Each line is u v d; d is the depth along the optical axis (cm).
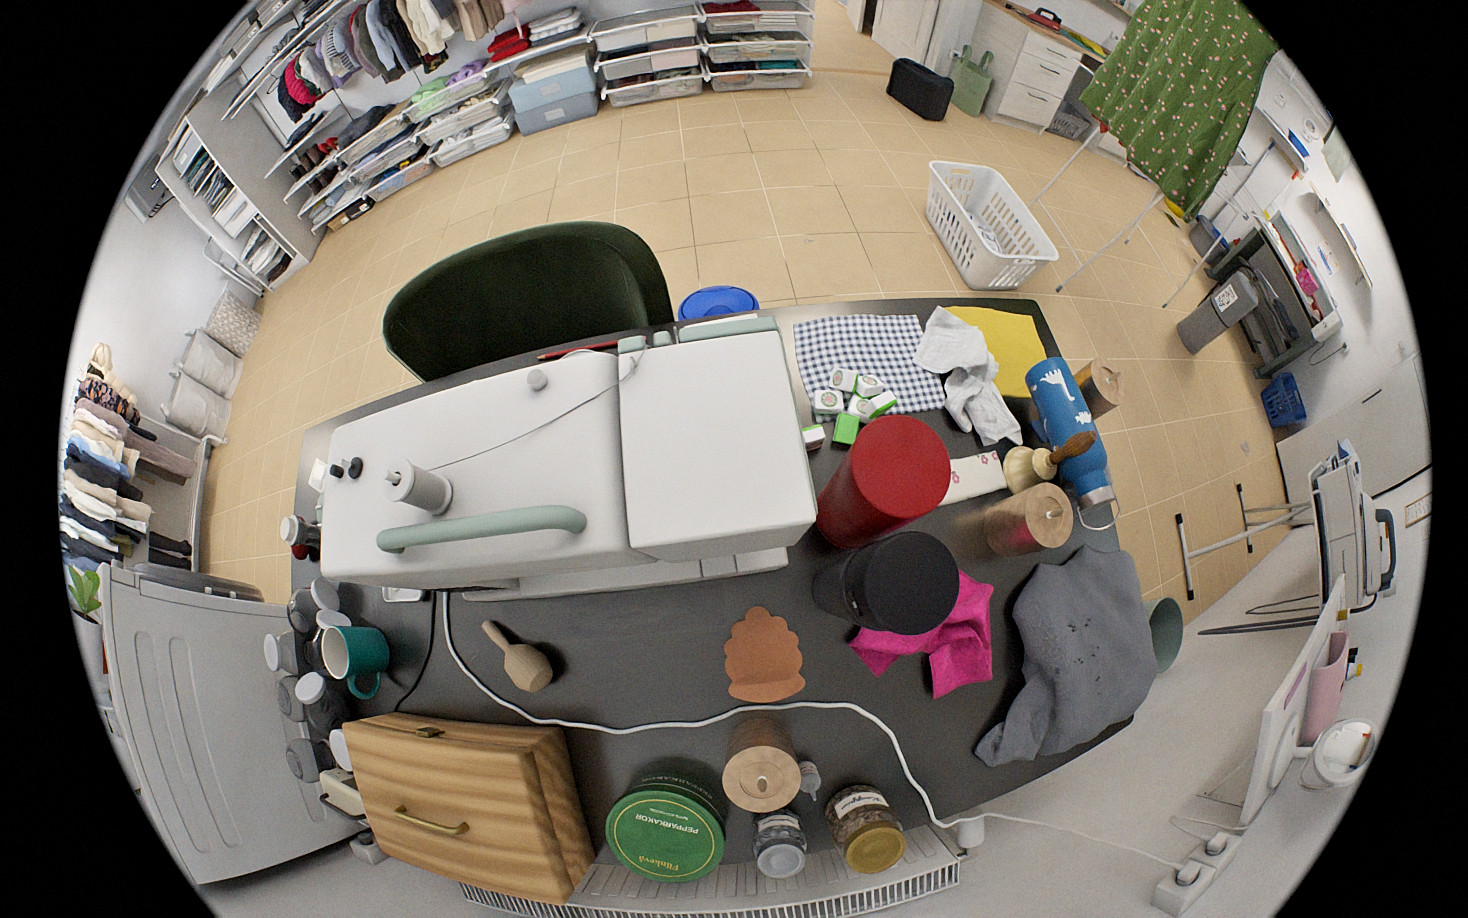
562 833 35.7
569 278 59.6
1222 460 127.5
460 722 44.3
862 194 162.6
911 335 59.5
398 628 48.8
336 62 65.2
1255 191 90.9
